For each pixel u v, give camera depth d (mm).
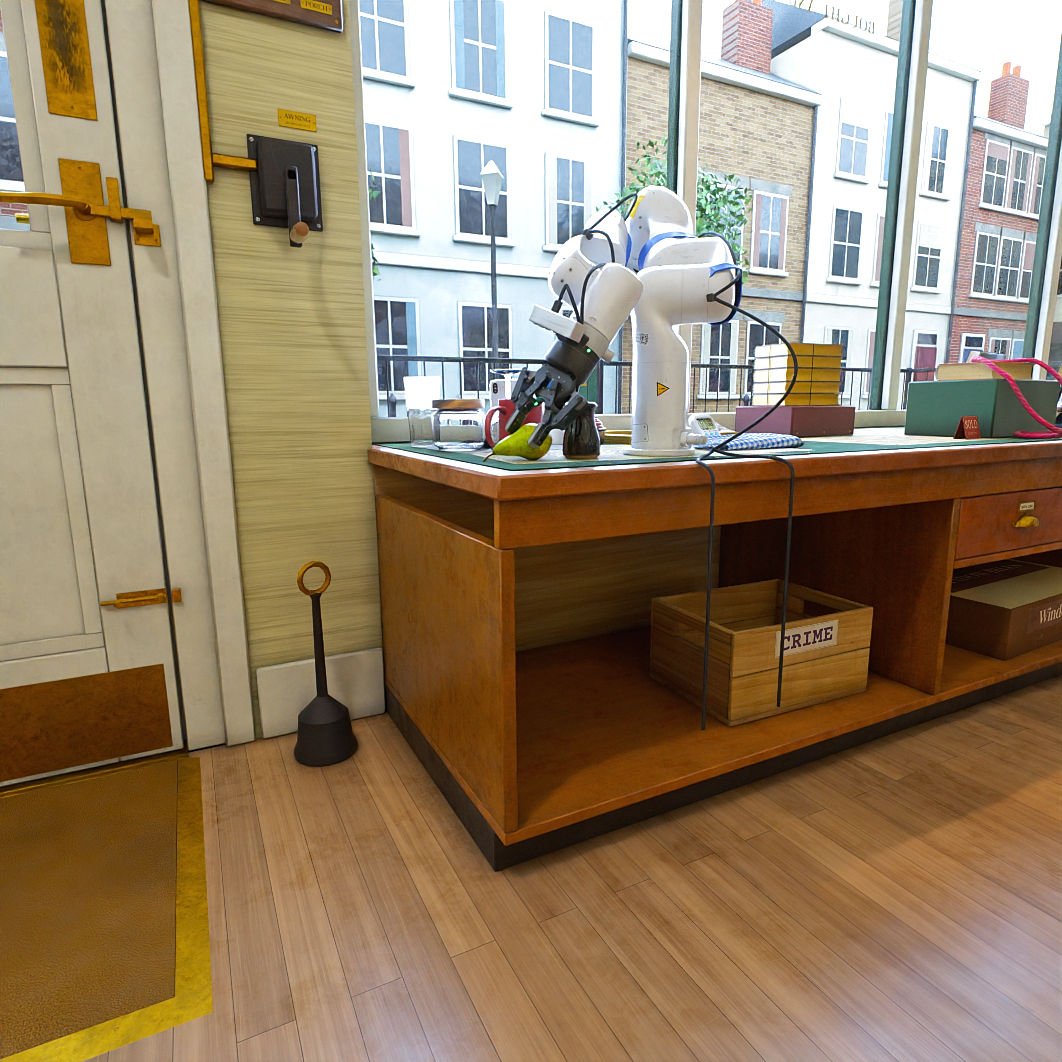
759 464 1063
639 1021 783
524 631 1717
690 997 815
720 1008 799
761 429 1776
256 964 868
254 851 1089
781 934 910
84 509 1260
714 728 1300
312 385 1399
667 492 1019
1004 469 1422
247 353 1334
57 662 1274
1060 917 936
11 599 1236
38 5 1112
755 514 1111
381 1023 783
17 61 1122
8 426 1194
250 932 921
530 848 1058
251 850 1091
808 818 1164
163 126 1217
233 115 1259
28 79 1131
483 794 1048
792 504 1075
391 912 955
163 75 1188
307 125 1317
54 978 844
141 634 1331
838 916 941
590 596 1794
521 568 1684
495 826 1014
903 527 1461
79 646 1292
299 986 834
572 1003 808
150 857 1070
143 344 1257
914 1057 738
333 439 1436
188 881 1017
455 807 1179
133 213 1187
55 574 1261
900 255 2319
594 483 927
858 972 848
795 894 984
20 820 1169
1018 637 1639
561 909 958
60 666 1277
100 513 1267
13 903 973
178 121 1208
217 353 1296
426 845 1100
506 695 946
